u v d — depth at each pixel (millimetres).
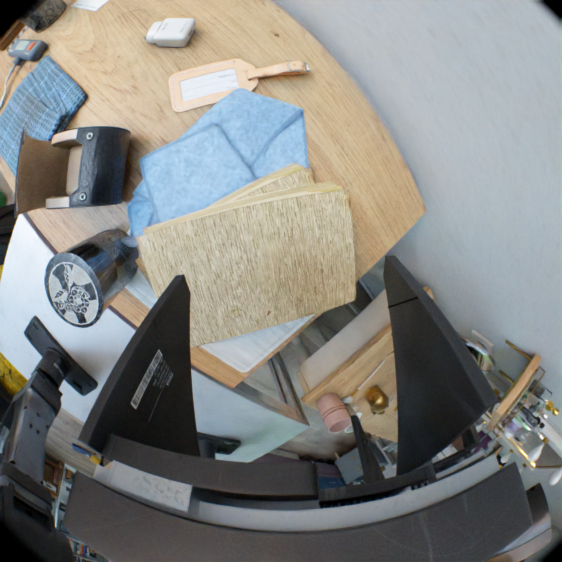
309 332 1472
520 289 242
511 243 216
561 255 132
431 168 274
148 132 194
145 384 58
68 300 139
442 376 50
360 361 584
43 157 121
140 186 205
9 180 123
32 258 200
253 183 224
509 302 286
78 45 83
